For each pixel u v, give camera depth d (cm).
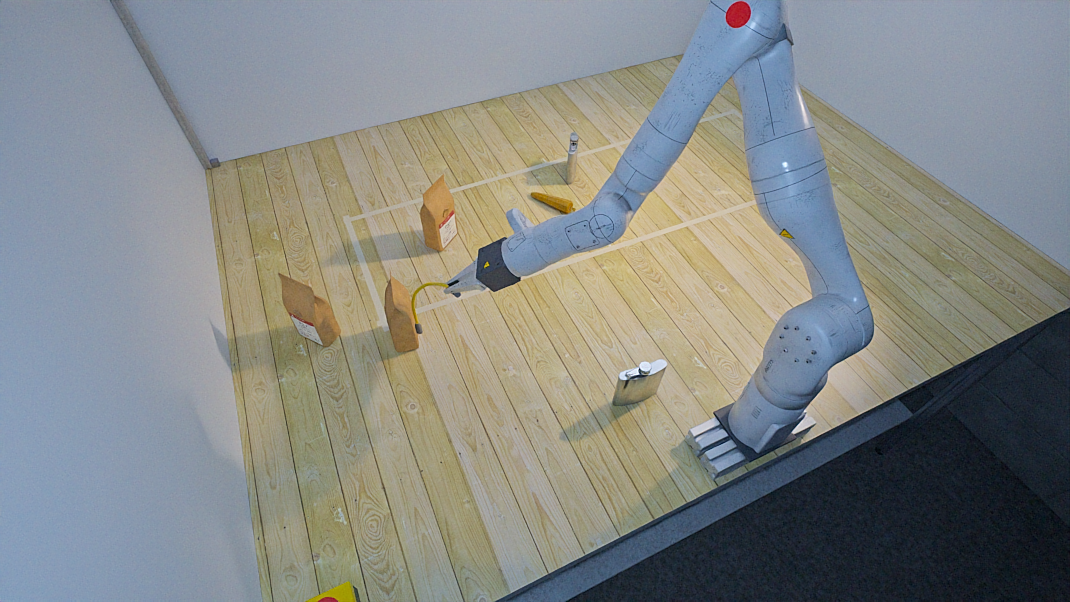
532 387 106.2
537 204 140.1
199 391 86.5
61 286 57.7
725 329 115.8
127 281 74.3
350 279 123.0
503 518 90.4
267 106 143.7
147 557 56.0
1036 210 130.3
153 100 119.7
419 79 156.4
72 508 47.3
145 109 111.2
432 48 151.5
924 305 120.8
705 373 108.8
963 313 119.5
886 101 155.1
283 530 88.7
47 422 47.9
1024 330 117.0
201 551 68.3
